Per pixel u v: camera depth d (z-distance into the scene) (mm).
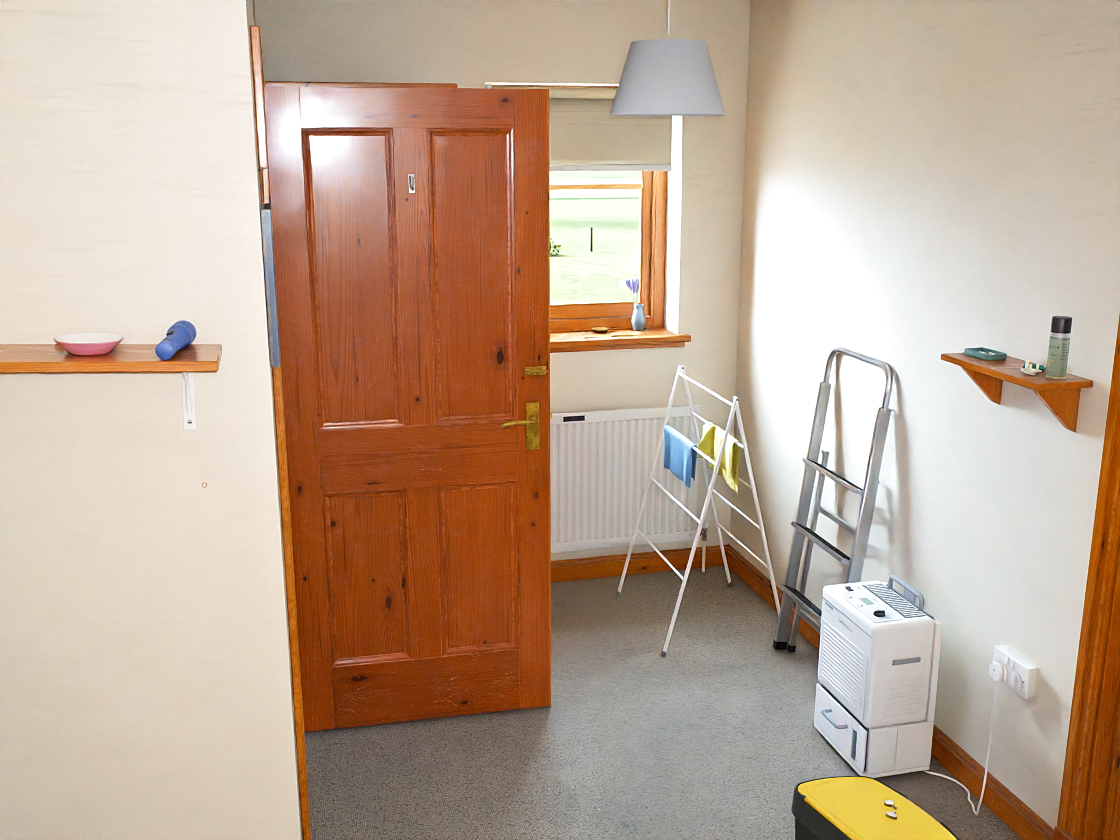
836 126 3788
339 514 3406
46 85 1835
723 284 4647
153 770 2159
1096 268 2627
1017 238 2900
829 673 3421
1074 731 2771
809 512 4162
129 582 2061
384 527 3447
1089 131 2622
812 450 3959
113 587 2056
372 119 3141
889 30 3432
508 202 3287
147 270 1941
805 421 4149
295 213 3157
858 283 3708
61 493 1994
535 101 3225
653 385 4677
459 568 3532
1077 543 2748
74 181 1879
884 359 3577
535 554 3562
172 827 2196
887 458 3596
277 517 2101
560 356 4545
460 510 3486
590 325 4724
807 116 3987
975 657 3193
